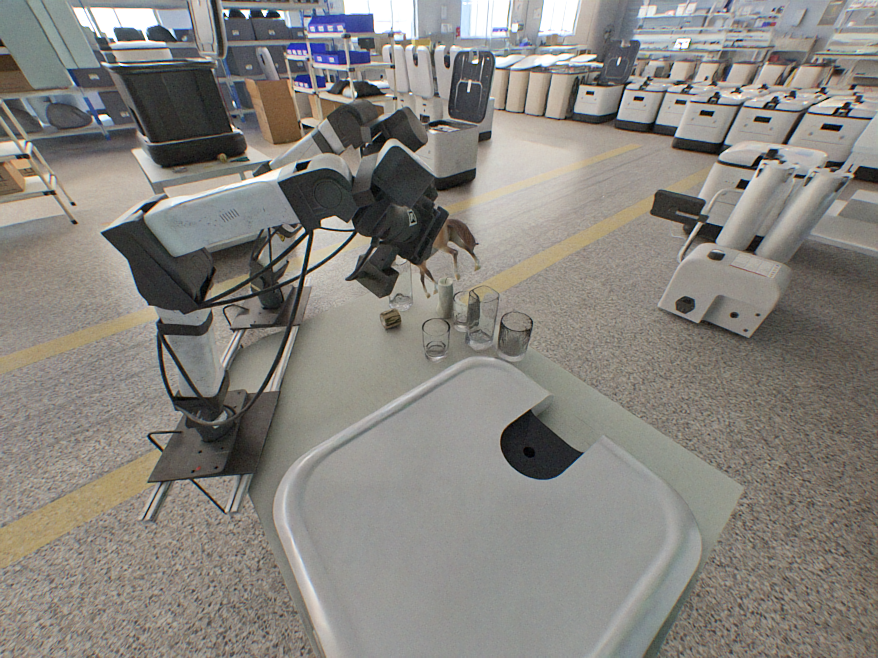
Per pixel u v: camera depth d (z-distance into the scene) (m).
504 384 0.744
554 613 0.449
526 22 12.612
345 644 0.432
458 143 3.344
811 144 3.738
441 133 3.199
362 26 3.514
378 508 0.547
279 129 5.074
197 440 0.684
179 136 2.177
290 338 0.933
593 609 0.454
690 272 1.787
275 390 0.802
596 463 0.605
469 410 0.687
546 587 0.468
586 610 0.453
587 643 0.430
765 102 3.888
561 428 0.735
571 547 0.503
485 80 3.272
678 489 0.635
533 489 0.564
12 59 4.812
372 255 0.551
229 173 2.235
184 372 0.525
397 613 0.451
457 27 11.005
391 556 0.498
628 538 0.515
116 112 5.355
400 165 0.419
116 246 0.397
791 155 2.247
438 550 0.501
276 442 0.719
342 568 0.493
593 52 15.689
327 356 0.908
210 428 0.656
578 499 0.553
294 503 0.562
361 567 0.492
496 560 0.490
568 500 0.552
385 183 0.426
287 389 0.826
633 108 5.321
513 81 6.555
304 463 0.615
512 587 0.467
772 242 1.825
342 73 7.170
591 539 0.512
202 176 2.152
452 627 0.437
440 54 4.369
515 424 0.666
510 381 0.752
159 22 7.099
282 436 0.729
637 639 0.437
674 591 0.479
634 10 14.801
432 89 4.802
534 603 0.456
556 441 0.637
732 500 0.619
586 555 0.497
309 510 0.555
